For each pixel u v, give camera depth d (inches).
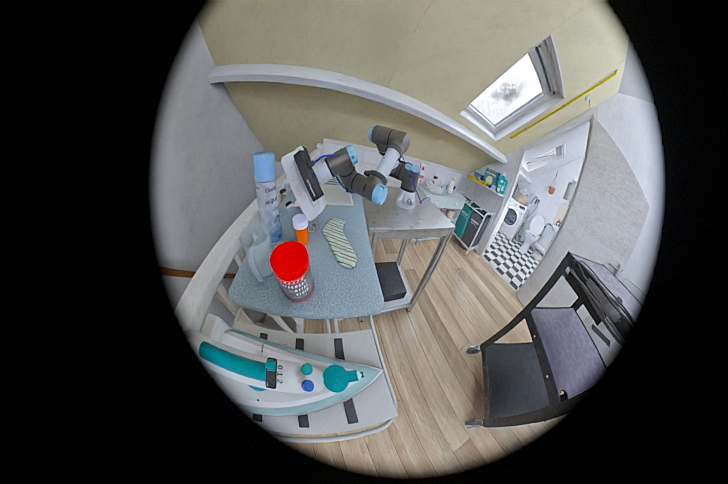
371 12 14.90
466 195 93.43
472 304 42.44
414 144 59.00
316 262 10.56
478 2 11.79
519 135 48.54
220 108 13.33
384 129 19.61
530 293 38.84
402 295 35.15
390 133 19.15
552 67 19.48
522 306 39.56
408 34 19.77
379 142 20.27
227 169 21.63
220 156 17.52
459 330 32.04
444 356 23.79
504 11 11.57
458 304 42.19
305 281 6.81
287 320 35.51
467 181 93.81
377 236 19.92
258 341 2.02
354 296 9.25
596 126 18.33
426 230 23.49
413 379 17.33
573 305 12.98
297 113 34.29
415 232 22.71
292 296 6.07
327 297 8.15
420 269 56.38
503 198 66.30
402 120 45.06
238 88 16.10
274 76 17.52
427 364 21.47
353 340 6.24
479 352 24.06
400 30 18.92
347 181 16.48
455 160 73.46
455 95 34.78
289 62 18.90
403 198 27.93
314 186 11.03
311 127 42.02
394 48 22.62
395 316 34.22
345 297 8.85
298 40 15.39
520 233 107.52
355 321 28.89
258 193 7.55
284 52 16.17
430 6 14.25
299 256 6.97
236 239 6.18
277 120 33.86
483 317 36.64
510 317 35.20
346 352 5.28
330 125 43.22
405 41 21.22
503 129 50.79
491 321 34.68
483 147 52.92
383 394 3.38
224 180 20.44
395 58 24.92
